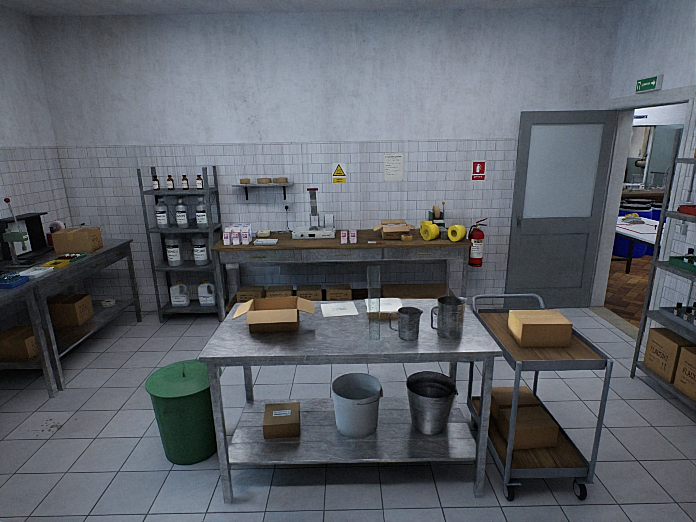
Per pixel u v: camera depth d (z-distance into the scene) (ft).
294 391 10.529
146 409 9.921
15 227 11.738
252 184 13.988
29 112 13.037
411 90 13.847
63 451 8.583
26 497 7.462
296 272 15.528
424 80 13.766
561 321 7.041
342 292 14.051
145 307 15.853
